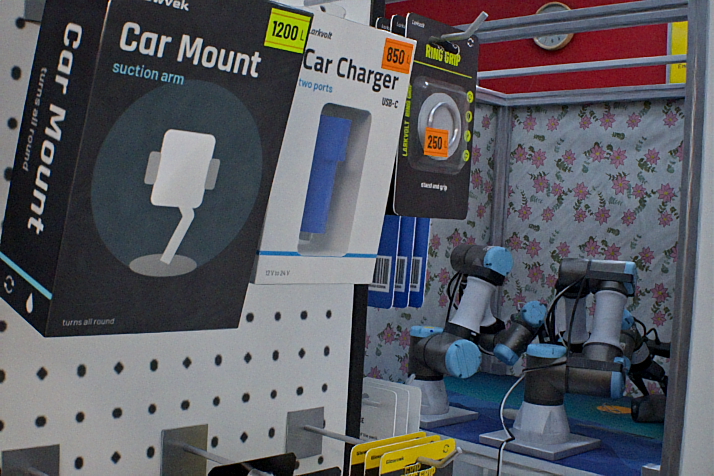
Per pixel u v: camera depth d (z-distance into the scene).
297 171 0.401
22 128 0.336
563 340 2.121
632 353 2.079
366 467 0.485
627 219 2.660
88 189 0.313
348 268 0.440
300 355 0.561
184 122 0.334
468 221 2.893
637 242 2.634
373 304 0.668
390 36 0.425
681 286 1.613
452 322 2.079
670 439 1.618
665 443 1.622
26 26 0.411
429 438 0.526
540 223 2.883
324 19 0.392
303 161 0.402
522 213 2.935
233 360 0.520
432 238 2.767
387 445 0.498
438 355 2.064
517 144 2.957
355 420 0.601
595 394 1.875
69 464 0.441
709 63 1.588
